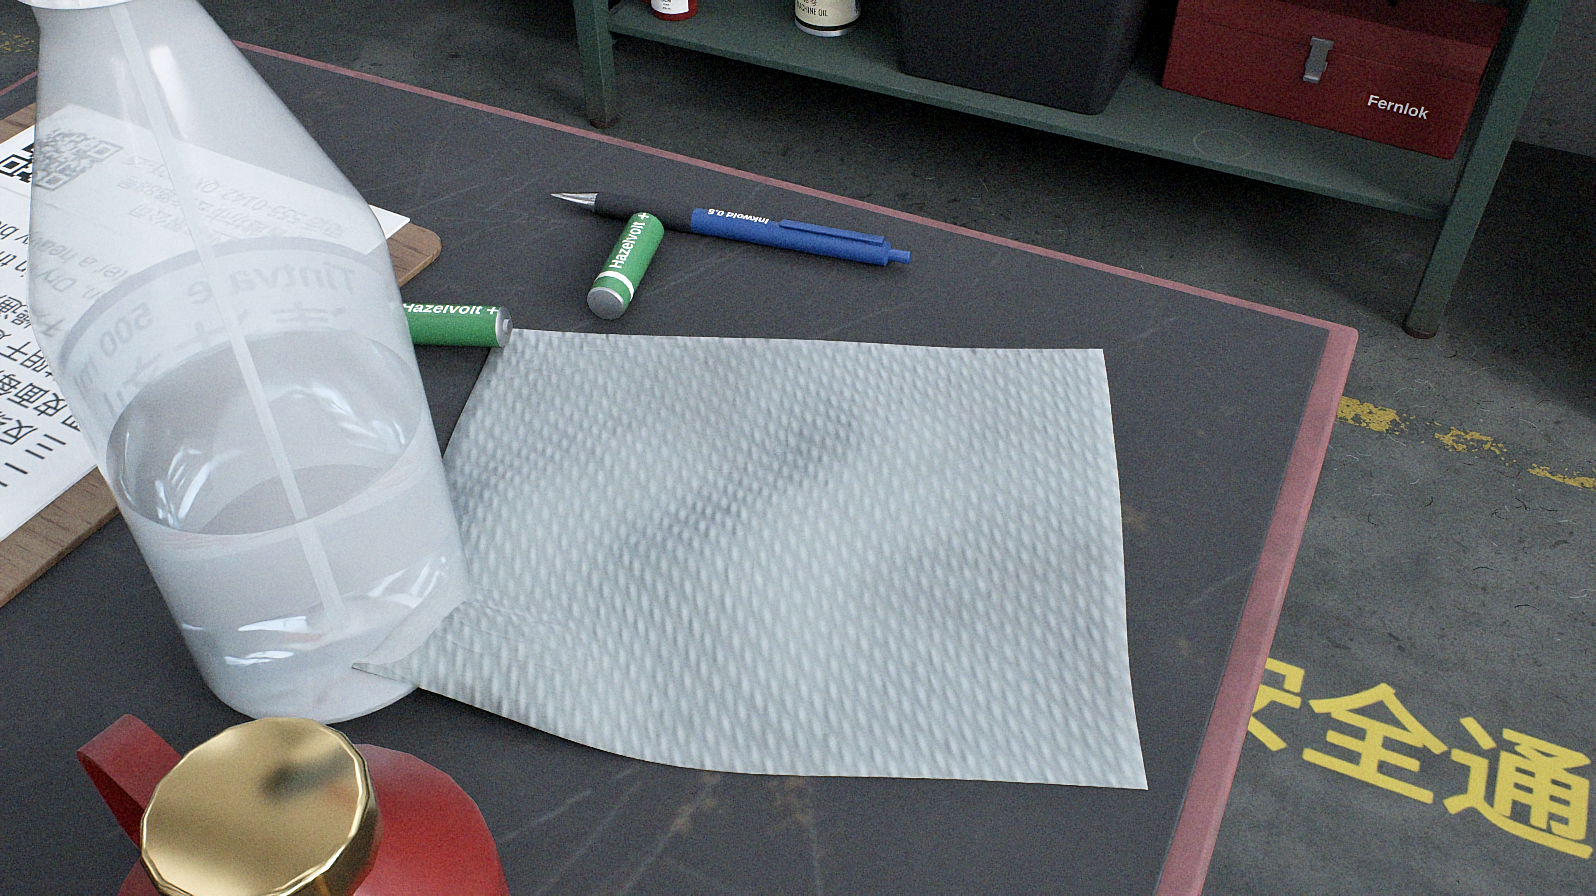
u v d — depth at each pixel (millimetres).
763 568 402
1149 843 348
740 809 356
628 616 397
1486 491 1721
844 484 429
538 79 2463
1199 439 454
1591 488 1724
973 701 378
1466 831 1383
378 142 586
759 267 522
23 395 465
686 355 484
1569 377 1875
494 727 374
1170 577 411
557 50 2539
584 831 351
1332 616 1580
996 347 488
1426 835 1380
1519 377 1875
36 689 384
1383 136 1955
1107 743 369
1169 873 345
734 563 402
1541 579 1618
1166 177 2229
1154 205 2173
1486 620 1575
